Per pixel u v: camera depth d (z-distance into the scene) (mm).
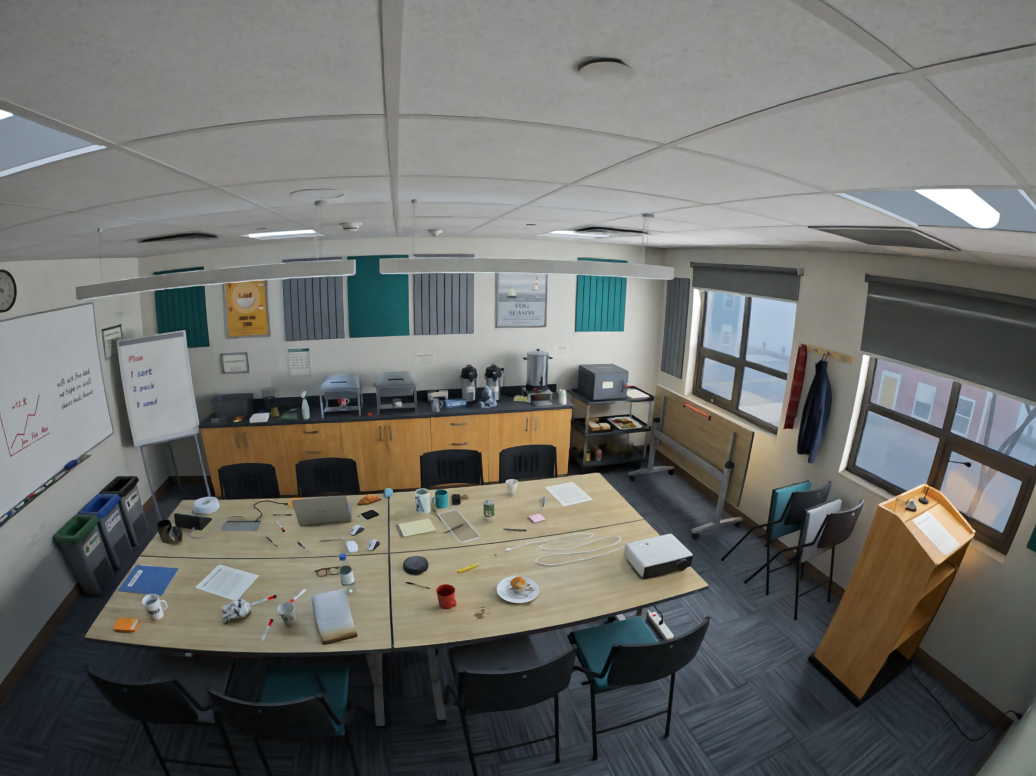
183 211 1476
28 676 1324
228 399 3928
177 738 1421
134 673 1707
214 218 1804
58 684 1387
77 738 1150
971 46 232
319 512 2364
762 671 2106
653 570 2023
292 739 1165
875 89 411
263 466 2853
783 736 1633
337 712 1462
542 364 4450
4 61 212
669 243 3969
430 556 2213
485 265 1938
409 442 4111
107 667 1663
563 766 1646
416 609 1815
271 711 1094
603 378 4503
